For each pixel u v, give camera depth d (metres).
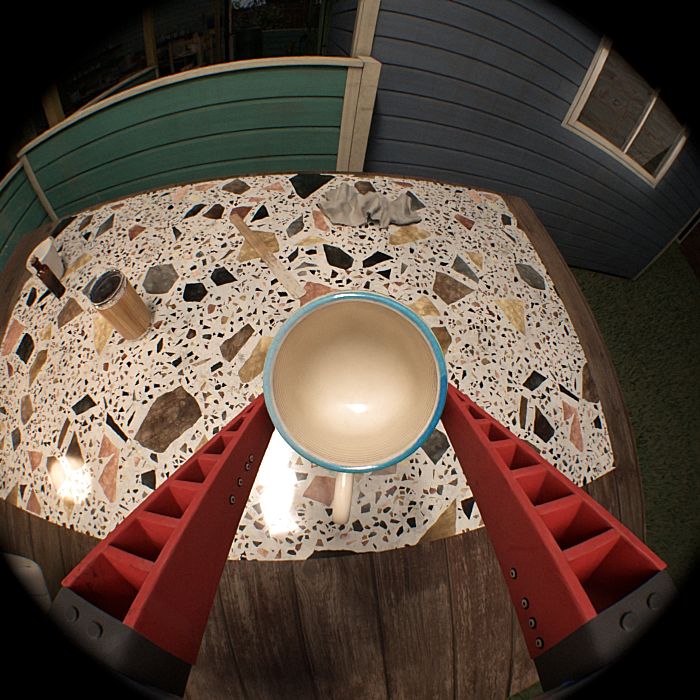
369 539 0.356
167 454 0.367
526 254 0.671
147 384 0.408
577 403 0.492
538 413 0.471
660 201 1.180
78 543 0.261
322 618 0.294
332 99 0.726
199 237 0.558
